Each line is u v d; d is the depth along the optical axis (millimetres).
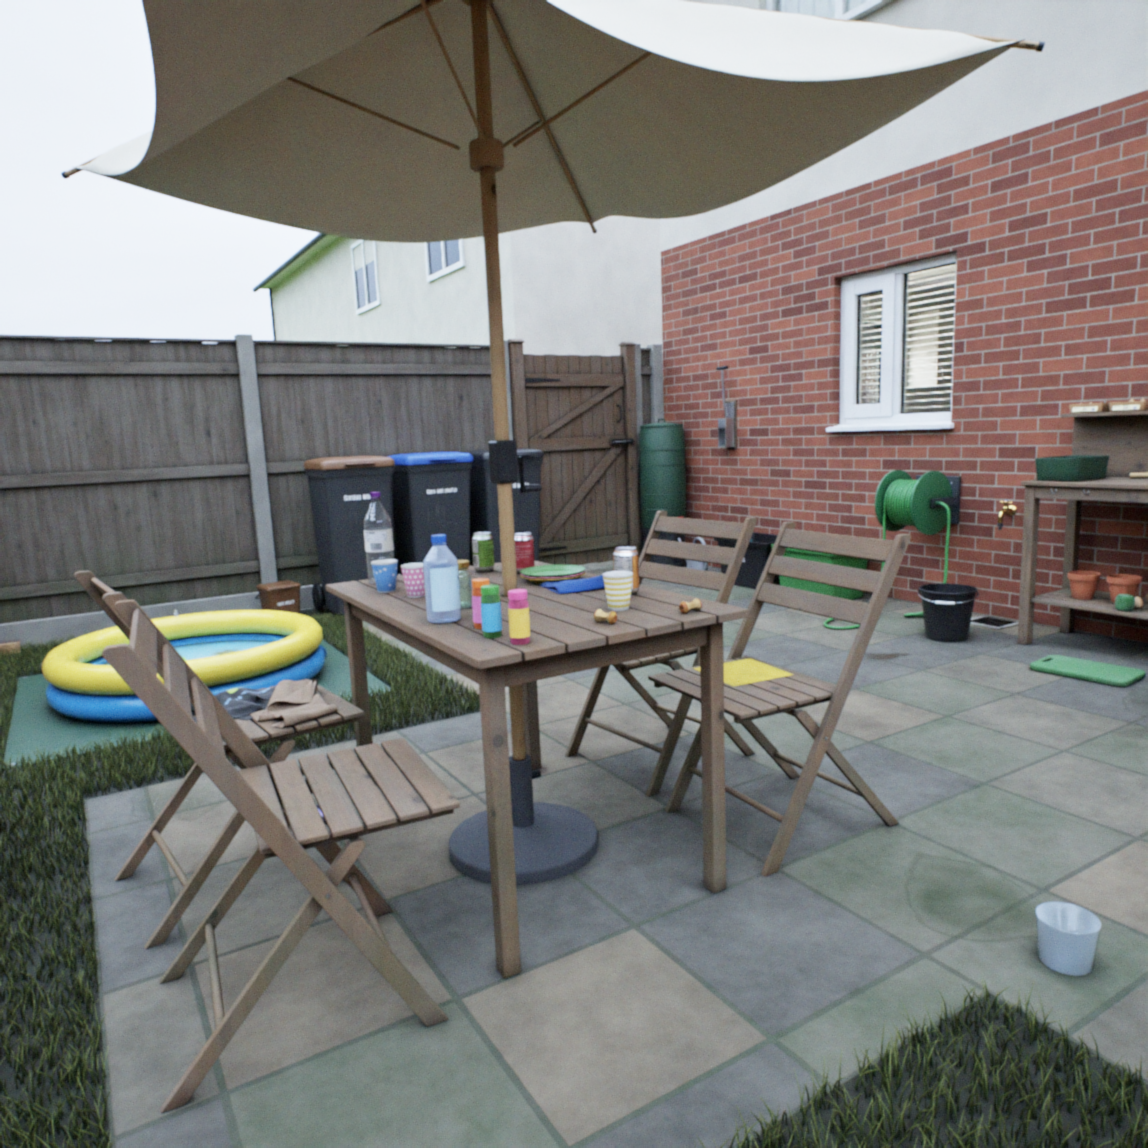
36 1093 1531
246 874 1877
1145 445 4047
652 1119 1418
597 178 2830
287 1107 1475
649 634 1826
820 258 5625
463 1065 1557
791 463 6073
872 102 1969
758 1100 1450
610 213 3065
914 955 1824
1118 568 4257
